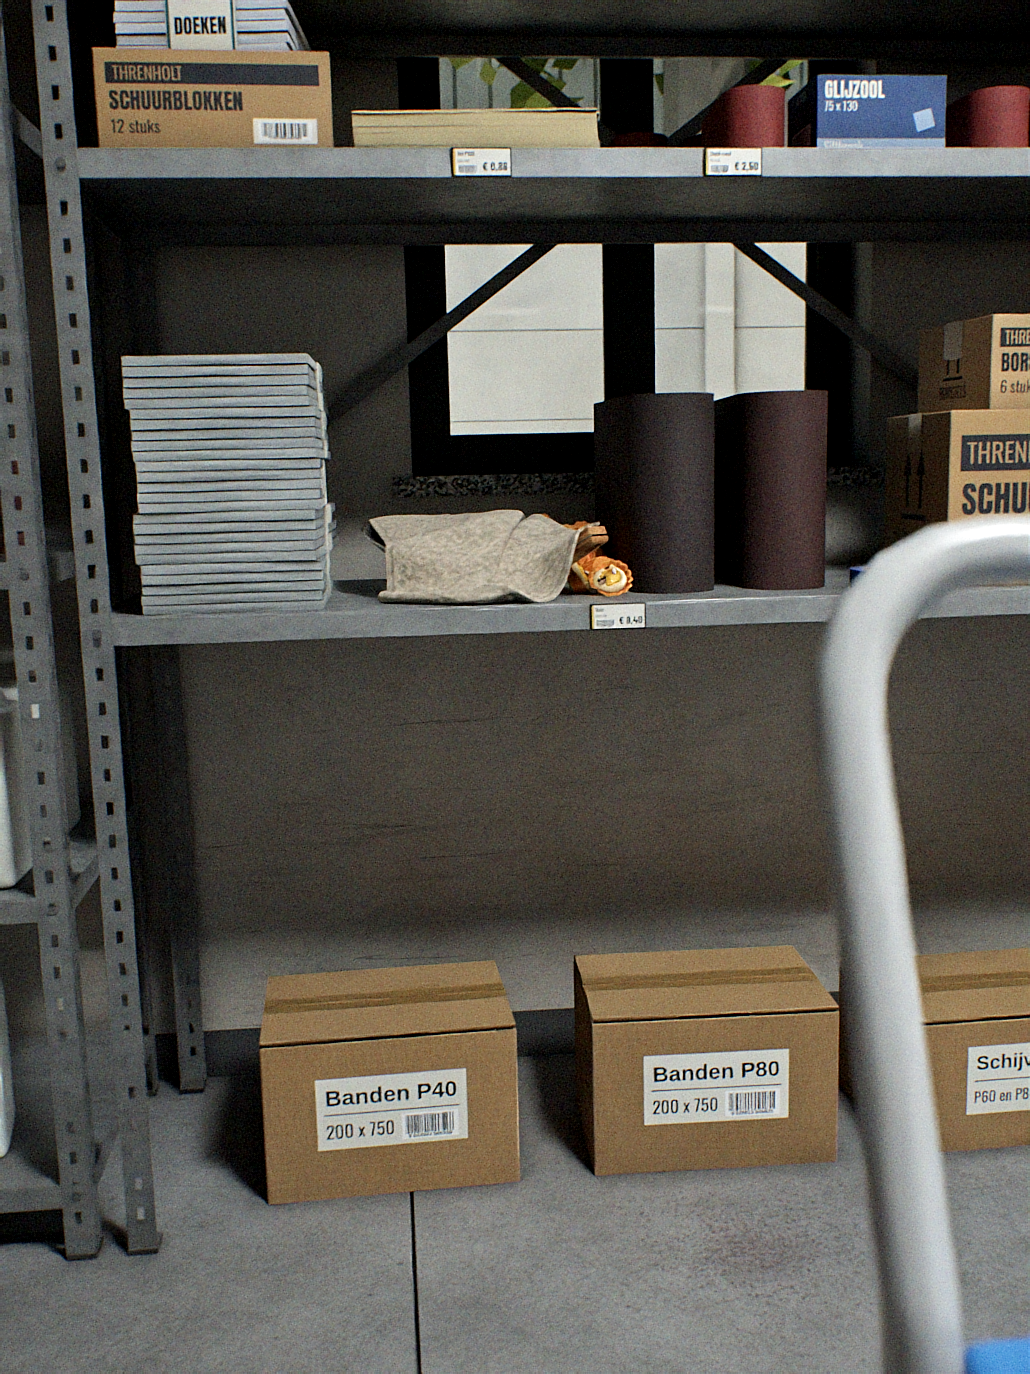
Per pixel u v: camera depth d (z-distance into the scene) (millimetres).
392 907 2172
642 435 1696
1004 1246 1668
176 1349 1509
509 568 1712
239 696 2092
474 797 2157
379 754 2129
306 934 2165
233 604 1608
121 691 2051
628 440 1722
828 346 2198
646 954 2050
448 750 2140
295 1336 1527
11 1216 1788
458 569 1700
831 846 451
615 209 1898
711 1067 1841
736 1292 1588
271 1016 1849
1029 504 1698
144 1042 2086
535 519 1812
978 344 1744
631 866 2203
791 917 2246
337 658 2098
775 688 2179
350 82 1964
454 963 2031
